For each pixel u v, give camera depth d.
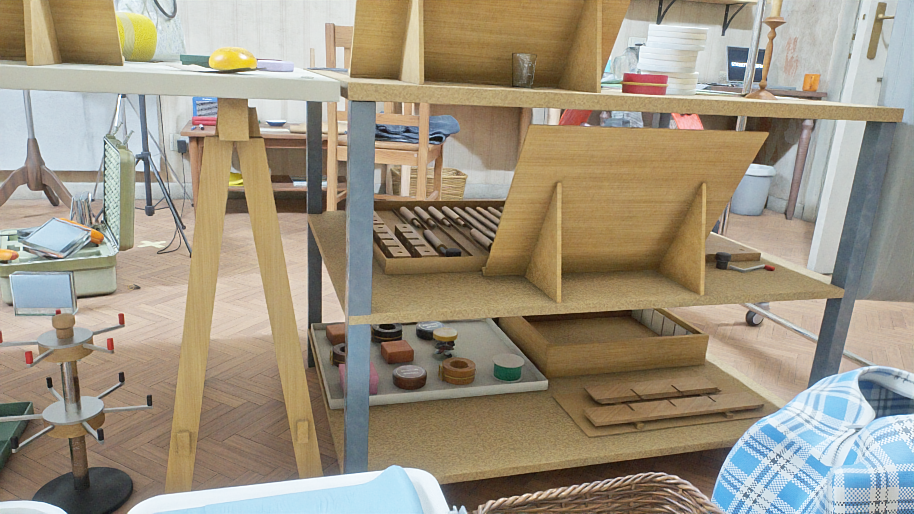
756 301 1.241
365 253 0.999
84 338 1.121
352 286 1.008
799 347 2.094
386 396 1.370
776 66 4.233
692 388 1.470
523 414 1.369
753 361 1.970
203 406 1.545
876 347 2.131
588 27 1.057
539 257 1.187
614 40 1.138
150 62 1.283
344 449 1.108
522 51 1.112
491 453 1.225
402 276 1.216
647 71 1.219
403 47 1.042
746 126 4.502
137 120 3.445
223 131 0.928
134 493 1.232
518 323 1.678
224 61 1.062
